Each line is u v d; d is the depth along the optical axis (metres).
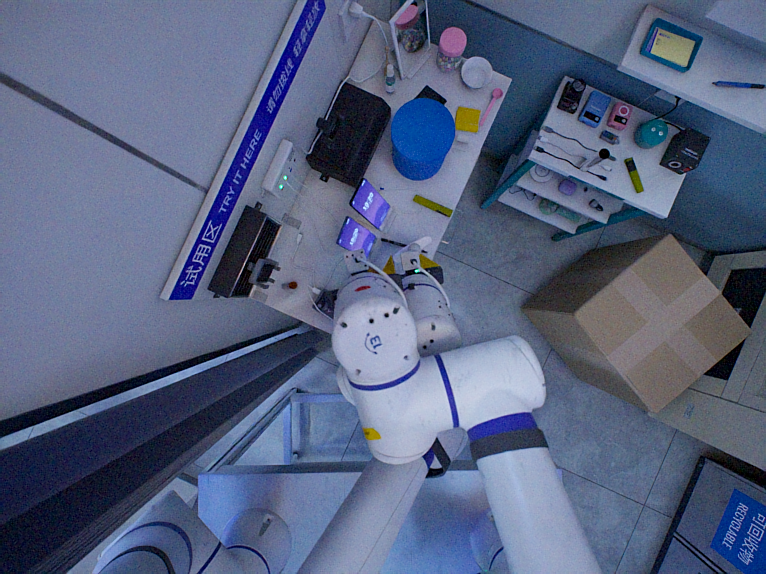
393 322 0.367
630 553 1.775
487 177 1.815
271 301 0.951
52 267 0.393
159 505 0.709
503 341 0.447
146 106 0.419
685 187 1.387
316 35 0.684
